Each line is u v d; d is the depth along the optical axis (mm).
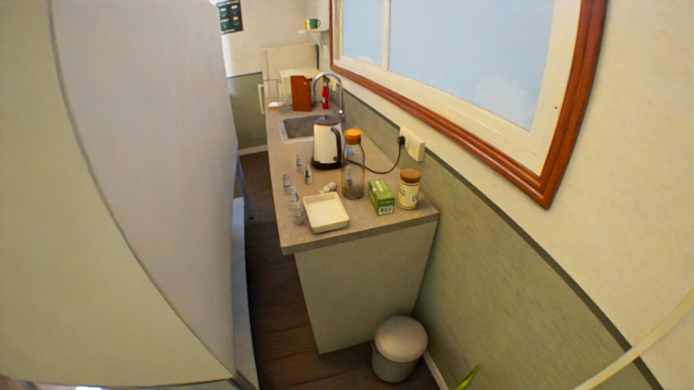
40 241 243
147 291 381
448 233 1006
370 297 1199
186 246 576
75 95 202
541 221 573
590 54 334
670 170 248
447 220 998
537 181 556
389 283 1181
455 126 823
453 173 907
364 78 1485
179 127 643
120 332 409
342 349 1437
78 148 222
